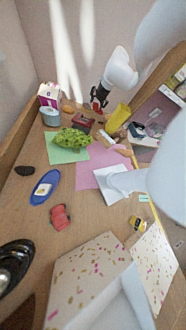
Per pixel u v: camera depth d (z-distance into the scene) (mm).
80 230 228
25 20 273
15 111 280
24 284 154
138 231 284
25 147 278
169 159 77
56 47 333
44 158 286
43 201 208
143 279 209
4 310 136
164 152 82
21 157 258
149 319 132
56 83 454
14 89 268
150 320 130
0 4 202
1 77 219
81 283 134
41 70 397
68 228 220
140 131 679
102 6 261
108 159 413
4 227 178
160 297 205
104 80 354
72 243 208
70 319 101
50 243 193
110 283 129
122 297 188
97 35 313
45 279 166
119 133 442
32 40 312
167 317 212
